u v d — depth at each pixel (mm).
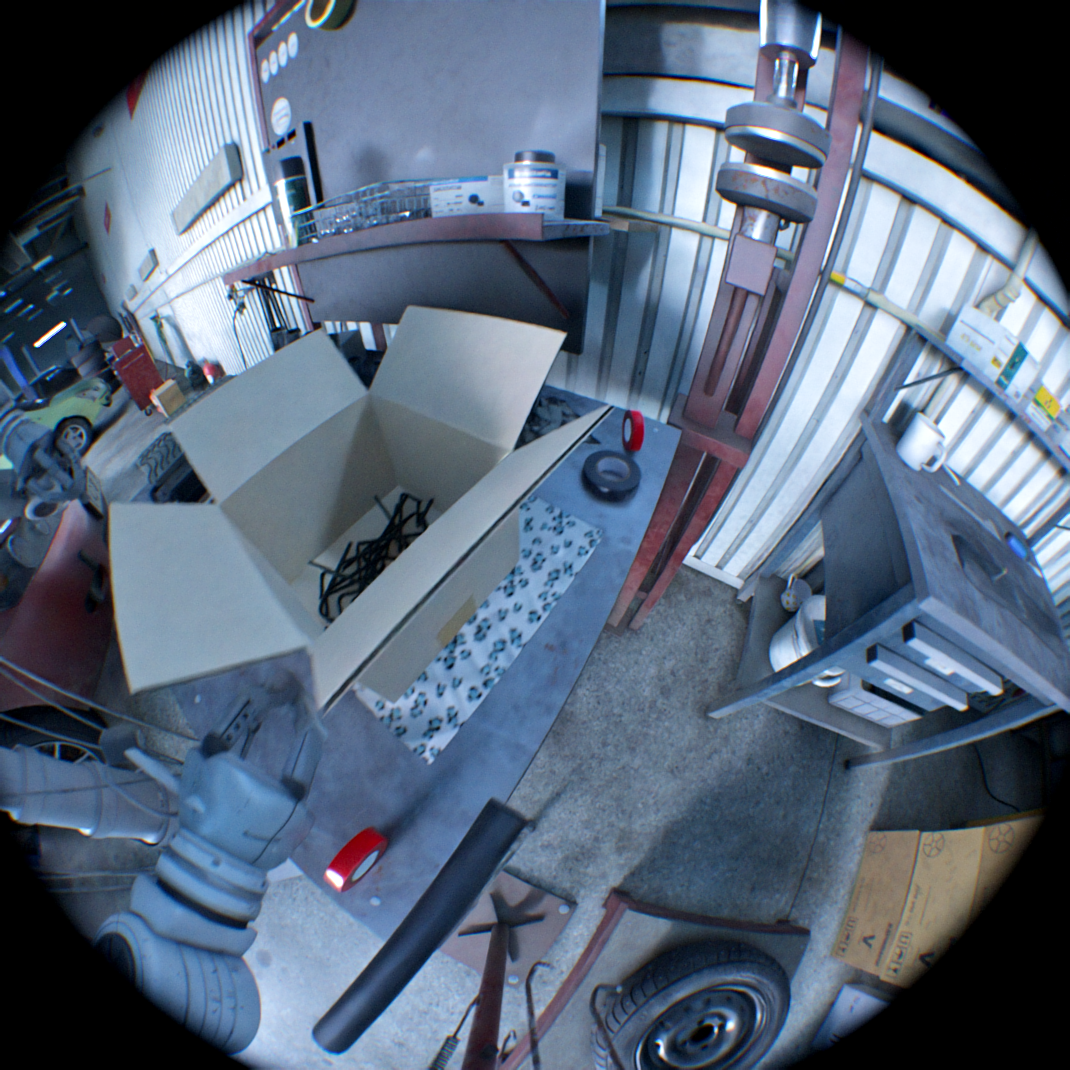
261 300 1300
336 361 288
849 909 378
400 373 288
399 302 651
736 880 578
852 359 502
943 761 580
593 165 304
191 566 146
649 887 613
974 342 196
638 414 422
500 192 321
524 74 213
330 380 284
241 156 665
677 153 404
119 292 3473
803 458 741
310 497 306
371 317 720
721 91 231
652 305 718
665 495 656
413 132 329
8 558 286
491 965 358
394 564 179
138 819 238
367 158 387
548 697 272
